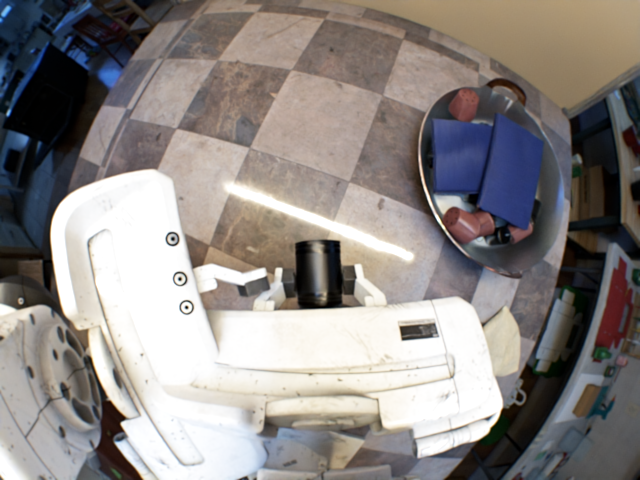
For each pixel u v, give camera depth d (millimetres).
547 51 280
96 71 1644
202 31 498
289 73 464
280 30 475
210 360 112
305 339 125
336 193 444
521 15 243
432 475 390
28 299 104
